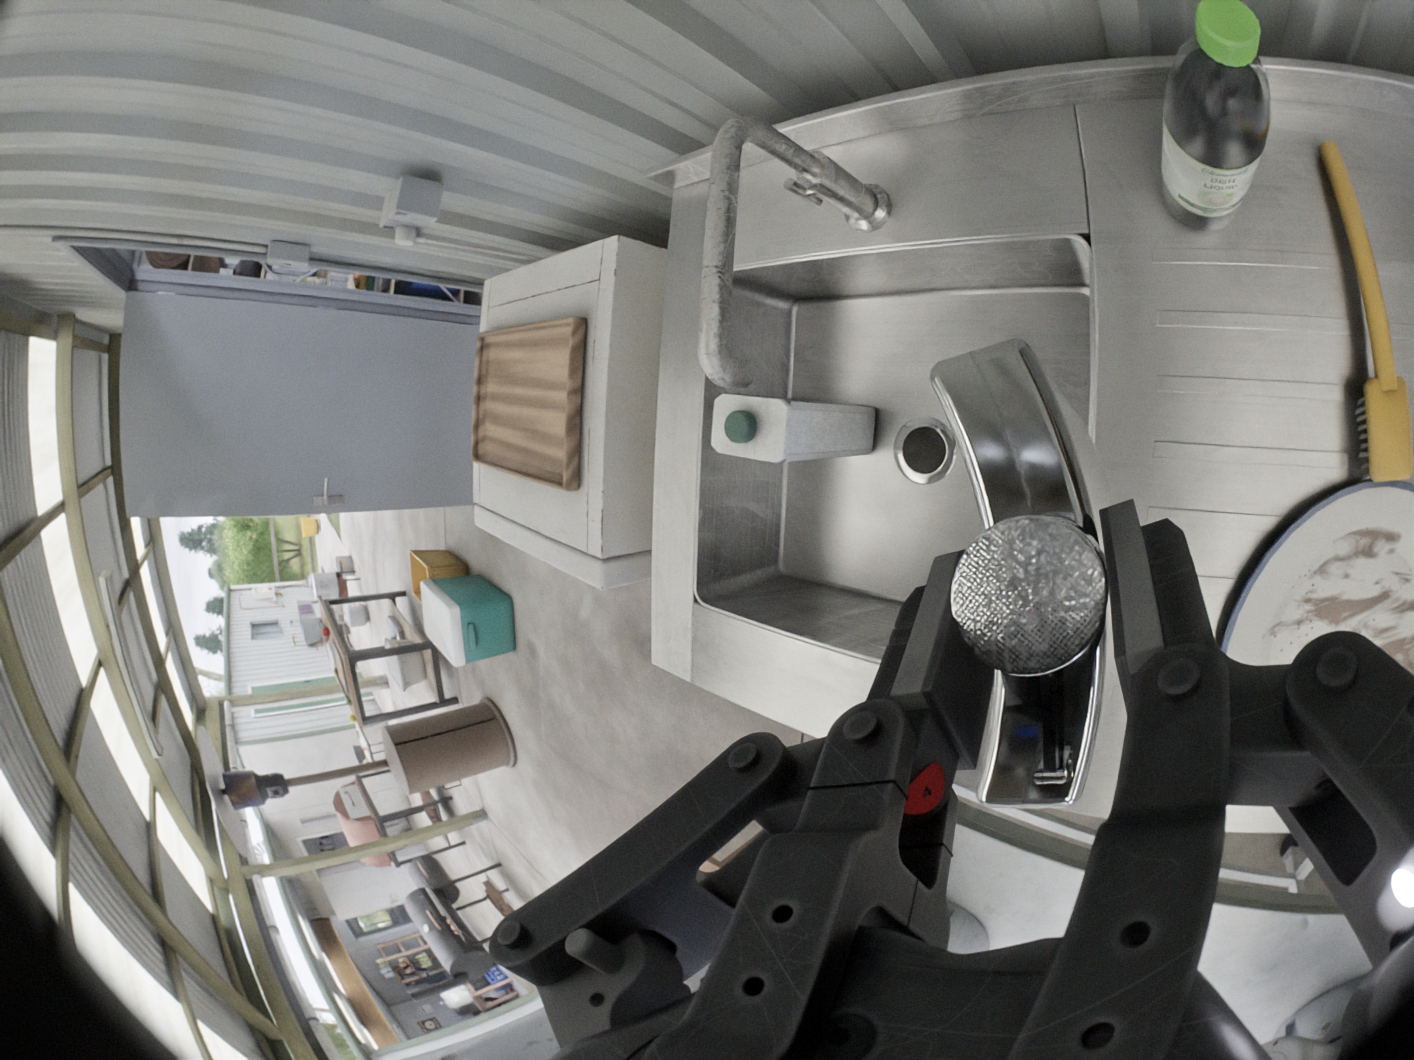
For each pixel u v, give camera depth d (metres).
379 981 3.846
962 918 0.430
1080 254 0.403
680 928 0.054
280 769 4.042
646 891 0.053
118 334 1.973
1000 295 0.562
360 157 0.617
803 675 0.511
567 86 0.517
